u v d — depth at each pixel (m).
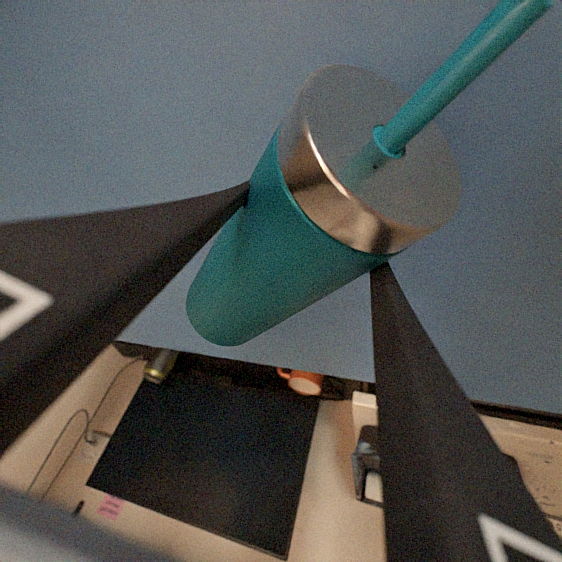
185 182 0.284
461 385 0.387
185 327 0.481
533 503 0.066
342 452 0.946
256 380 1.064
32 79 0.253
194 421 0.879
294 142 0.107
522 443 0.451
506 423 0.453
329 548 0.805
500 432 0.448
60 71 0.241
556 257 0.236
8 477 1.089
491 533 0.055
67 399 1.259
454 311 0.304
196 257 0.355
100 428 1.147
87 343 0.056
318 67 0.192
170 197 0.301
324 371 0.458
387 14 0.167
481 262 0.257
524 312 0.281
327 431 0.994
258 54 0.196
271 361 0.482
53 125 0.279
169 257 0.079
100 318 0.057
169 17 0.195
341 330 0.376
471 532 0.054
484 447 0.072
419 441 0.070
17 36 0.231
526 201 0.214
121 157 0.284
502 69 0.169
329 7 0.171
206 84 0.218
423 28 0.167
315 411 0.829
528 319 0.285
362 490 0.745
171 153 0.266
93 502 0.983
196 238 0.094
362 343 0.383
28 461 1.114
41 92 0.259
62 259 0.058
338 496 0.875
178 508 0.755
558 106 0.174
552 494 0.545
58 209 0.363
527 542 0.057
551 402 0.361
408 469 0.069
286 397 0.868
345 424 0.998
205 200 0.108
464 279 0.274
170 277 0.088
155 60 0.216
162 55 0.212
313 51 0.187
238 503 0.736
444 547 0.053
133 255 0.068
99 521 0.944
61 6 0.208
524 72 0.168
